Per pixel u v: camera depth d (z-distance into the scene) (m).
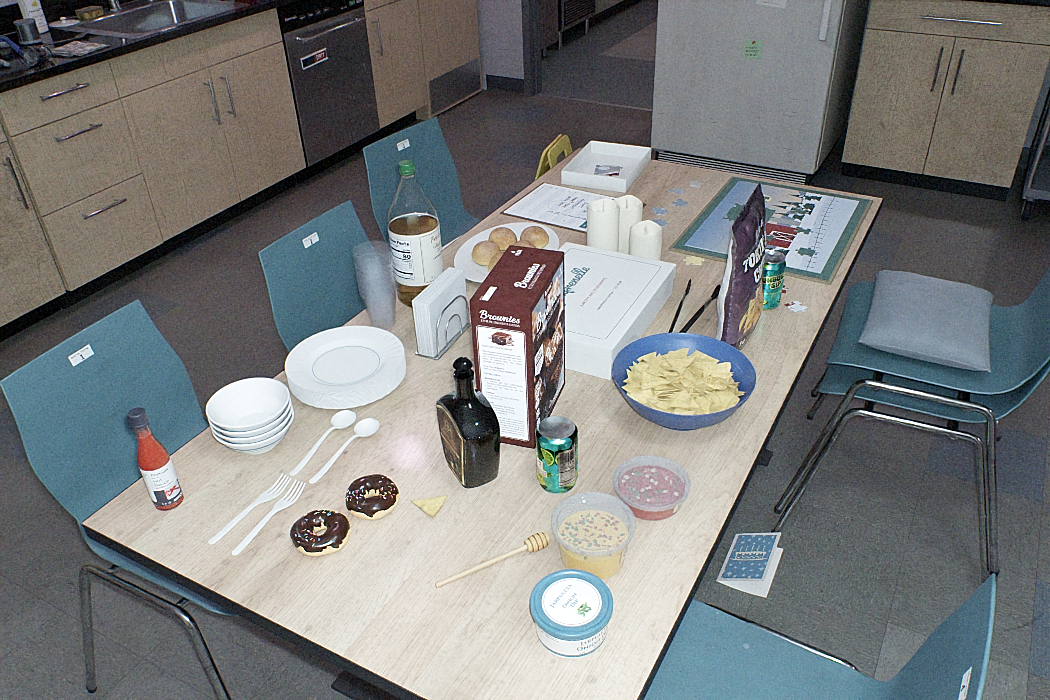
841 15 3.611
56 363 1.656
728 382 1.499
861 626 2.015
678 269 1.961
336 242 2.167
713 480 1.377
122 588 1.622
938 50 3.659
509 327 1.325
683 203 2.253
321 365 1.617
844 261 1.969
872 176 4.160
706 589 2.121
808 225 2.108
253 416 1.484
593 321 1.650
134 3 3.774
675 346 1.589
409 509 1.343
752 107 3.974
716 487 1.363
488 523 1.313
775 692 1.380
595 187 2.353
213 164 3.721
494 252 1.981
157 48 3.330
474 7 5.190
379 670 1.101
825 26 3.588
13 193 2.988
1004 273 3.376
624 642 1.126
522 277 1.374
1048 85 4.018
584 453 1.441
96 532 1.323
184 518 1.341
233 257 3.692
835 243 2.024
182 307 3.350
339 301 2.195
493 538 1.287
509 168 4.432
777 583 2.129
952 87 3.673
